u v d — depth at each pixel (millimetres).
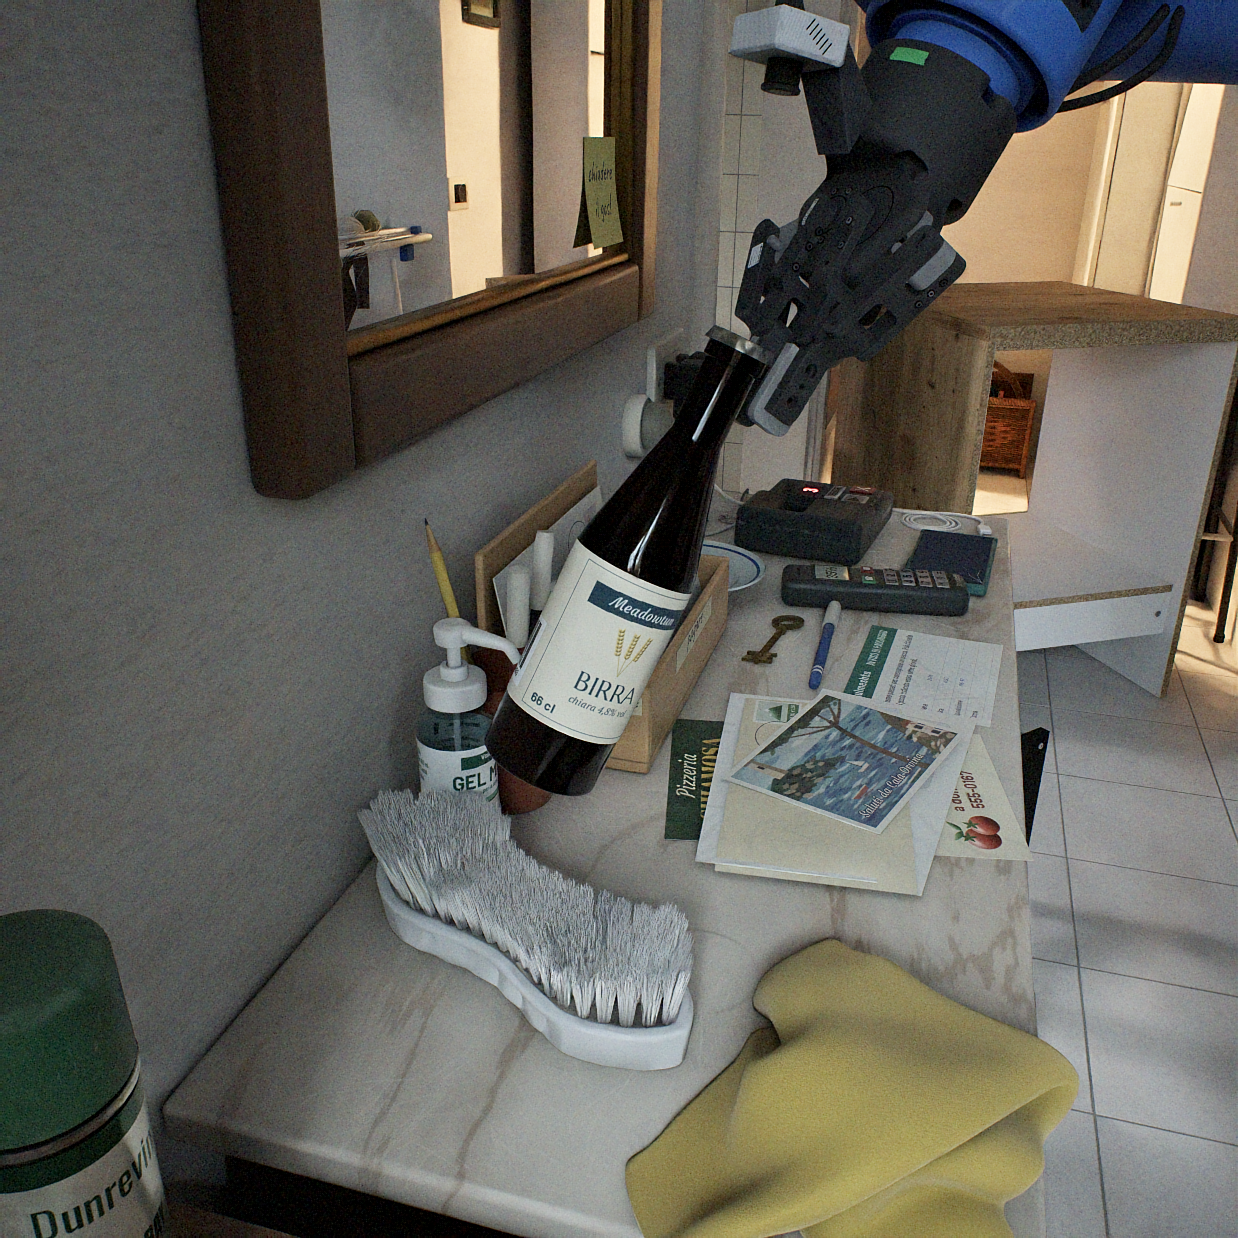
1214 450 2404
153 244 420
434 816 593
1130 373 2614
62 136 373
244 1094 488
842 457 2747
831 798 697
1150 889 1962
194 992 505
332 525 570
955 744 760
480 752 618
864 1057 449
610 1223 433
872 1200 421
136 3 397
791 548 1101
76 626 407
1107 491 2725
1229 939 1843
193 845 491
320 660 575
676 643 774
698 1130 468
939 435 2338
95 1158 295
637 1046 495
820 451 2501
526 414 810
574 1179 451
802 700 821
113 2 387
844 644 926
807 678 867
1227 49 535
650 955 499
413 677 683
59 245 377
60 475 390
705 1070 504
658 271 1104
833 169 551
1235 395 2948
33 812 398
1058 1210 1373
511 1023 529
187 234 438
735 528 1119
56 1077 281
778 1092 443
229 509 485
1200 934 1853
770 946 581
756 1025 530
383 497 618
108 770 432
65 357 386
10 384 365
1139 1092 1545
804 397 516
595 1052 501
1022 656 2833
